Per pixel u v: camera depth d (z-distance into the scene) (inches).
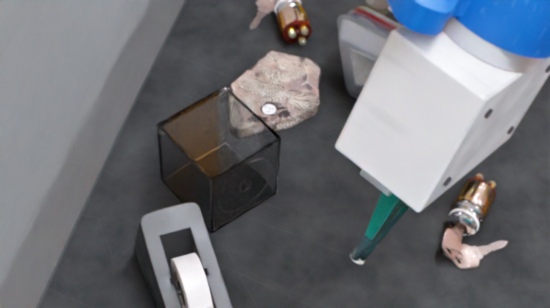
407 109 19.97
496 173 36.53
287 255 34.16
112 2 38.95
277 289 33.40
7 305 36.25
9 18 29.80
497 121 21.34
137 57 44.40
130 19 41.86
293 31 38.89
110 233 34.41
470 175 36.41
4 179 33.00
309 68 38.42
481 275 34.01
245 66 39.03
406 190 20.96
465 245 34.57
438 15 18.06
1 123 31.50
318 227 34.85
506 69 19.73
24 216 35.76
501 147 37.24
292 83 37.94
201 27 40.21
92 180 42.69
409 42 19.22
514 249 34.67
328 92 38.41
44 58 33.60
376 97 20.29
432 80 19.28
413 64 19.36
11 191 33.90
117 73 42.17
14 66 31.26
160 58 39.14
